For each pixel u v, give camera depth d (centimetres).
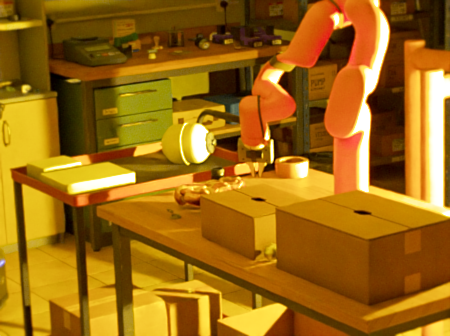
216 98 638.4
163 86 586.8
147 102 583.3
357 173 336.2
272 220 302.3
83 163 415.4
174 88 662.0
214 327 420.0
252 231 300.3
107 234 591.0
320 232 278.5
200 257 312.3
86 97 565.1
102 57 576.6
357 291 270.8
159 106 587.6
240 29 641.4
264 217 300.9
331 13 328.7
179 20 656.0
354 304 269.7
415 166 497.2
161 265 560.8
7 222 577.0
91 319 386.2
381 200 295.0
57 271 557.0
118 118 575.8
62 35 617.9
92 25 626.6
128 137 580.8
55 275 551.6
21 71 604.0
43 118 577.9
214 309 418.5
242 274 297.3
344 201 295.2
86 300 372.7
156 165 410.8
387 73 680.1
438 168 425.0
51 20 608.0
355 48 328.8
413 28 754.0
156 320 400.5
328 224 276.6
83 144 583.8
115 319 391.3
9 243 579.7
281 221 290.5
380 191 362.3
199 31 661.7
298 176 380.4
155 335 401.4
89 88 565.1
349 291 273.2
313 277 283.5
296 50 330.7
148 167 408.4
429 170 425.0
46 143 581.2
